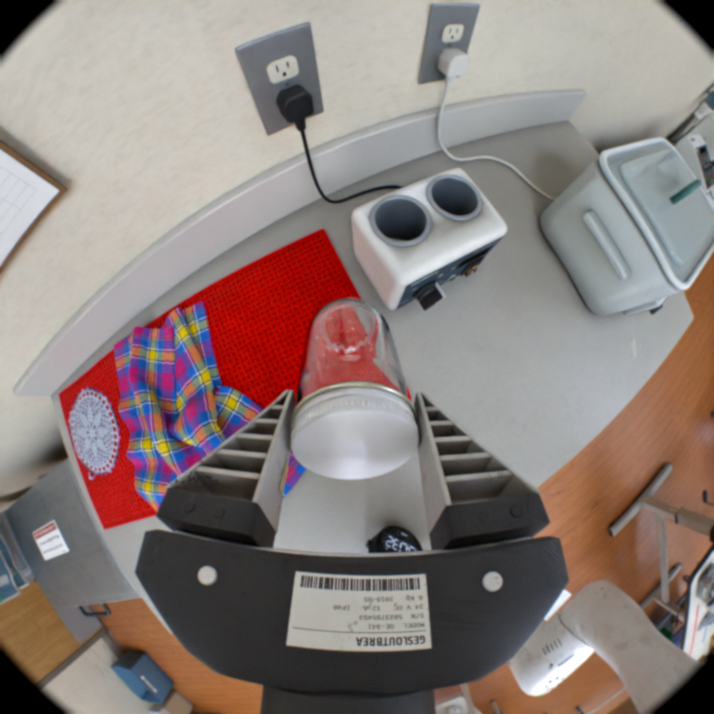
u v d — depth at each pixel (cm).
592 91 38.0
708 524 59.1
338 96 27.1
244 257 42.8
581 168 44.3
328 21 16.5
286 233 43.1
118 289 33.7
